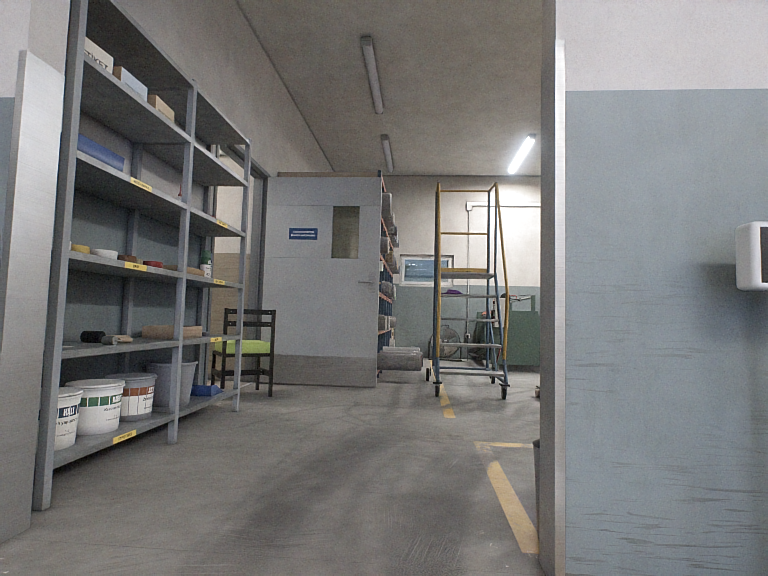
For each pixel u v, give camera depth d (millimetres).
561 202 1260
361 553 1363
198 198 3360
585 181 1261
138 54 2267
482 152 7359
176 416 2468
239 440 2548
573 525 1200
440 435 2779
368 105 5837
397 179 8648
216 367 4827
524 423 3170
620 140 1262
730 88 1249
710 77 1255
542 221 1388
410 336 8418
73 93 1695
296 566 1283
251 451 2350
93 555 1312
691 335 1211
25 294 1433
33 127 1449
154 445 2409
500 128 6425
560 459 1212
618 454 1204
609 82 1275
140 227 2672
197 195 3344
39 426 1613
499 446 2570
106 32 2095
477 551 1394
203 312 3391
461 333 8351
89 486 1825
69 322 2145
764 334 1197
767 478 1172
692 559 1172
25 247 1429
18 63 1418
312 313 4681
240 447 2415
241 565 1281
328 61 4856
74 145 1703
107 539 1406
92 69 1810
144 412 2298
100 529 1469
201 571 1245
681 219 1234
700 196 1235
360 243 4695
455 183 8557
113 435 1991
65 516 1554
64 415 1772
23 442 1437
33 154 1451
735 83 1249
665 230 1235
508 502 1777
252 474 2012
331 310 4668
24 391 1437
